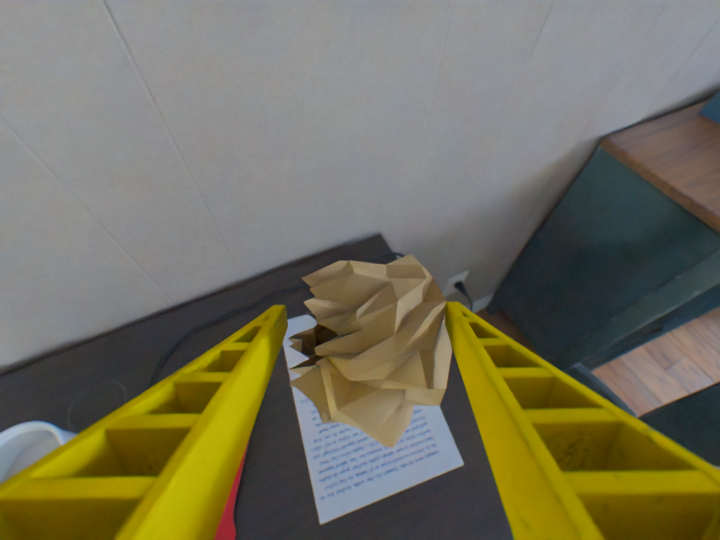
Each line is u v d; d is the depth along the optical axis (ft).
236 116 1.083
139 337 1.470
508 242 3.157
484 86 1.491
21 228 1.037
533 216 2.951
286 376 1.405
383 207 1.825
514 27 1.325
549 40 1.464
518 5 1.258
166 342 1.463
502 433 0.217
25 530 0.170
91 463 0.199
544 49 1.490
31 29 0.733
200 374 0.255
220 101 1.026
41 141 0.894
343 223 1.768
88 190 1.044
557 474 0.165
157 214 1.219
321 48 1.046
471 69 1.385
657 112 2.519
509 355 0.287
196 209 1.280
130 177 1.074
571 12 1.402
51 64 0.790
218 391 0.234
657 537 0.168
